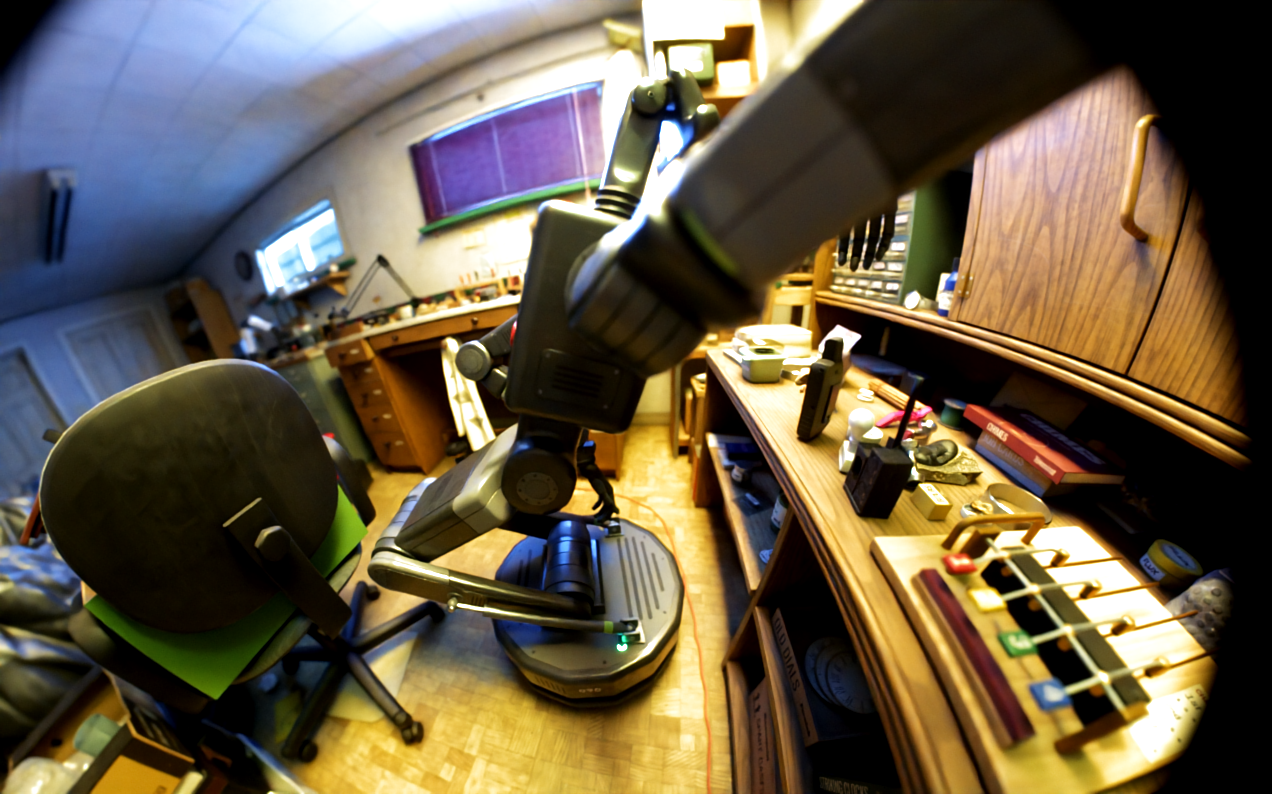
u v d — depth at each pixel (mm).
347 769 551
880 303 495
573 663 578
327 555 564
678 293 163
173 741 278
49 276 879
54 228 614
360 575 1163
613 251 179
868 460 271
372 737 628
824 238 101
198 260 2037
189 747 318
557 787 527
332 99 1026
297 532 447
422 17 718
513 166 1310
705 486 1190
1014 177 165
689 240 136
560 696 630
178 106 596
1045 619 102
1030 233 170
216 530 320
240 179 1323
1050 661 90
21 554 248
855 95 58
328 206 1685
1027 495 206
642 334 202
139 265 1554
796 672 373
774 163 91
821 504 308
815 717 332
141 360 2018
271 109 905
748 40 665
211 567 310
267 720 635
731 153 97
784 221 105
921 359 595
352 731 638
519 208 1460
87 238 888
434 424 1894
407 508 652
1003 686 92
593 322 206
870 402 495
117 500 206
